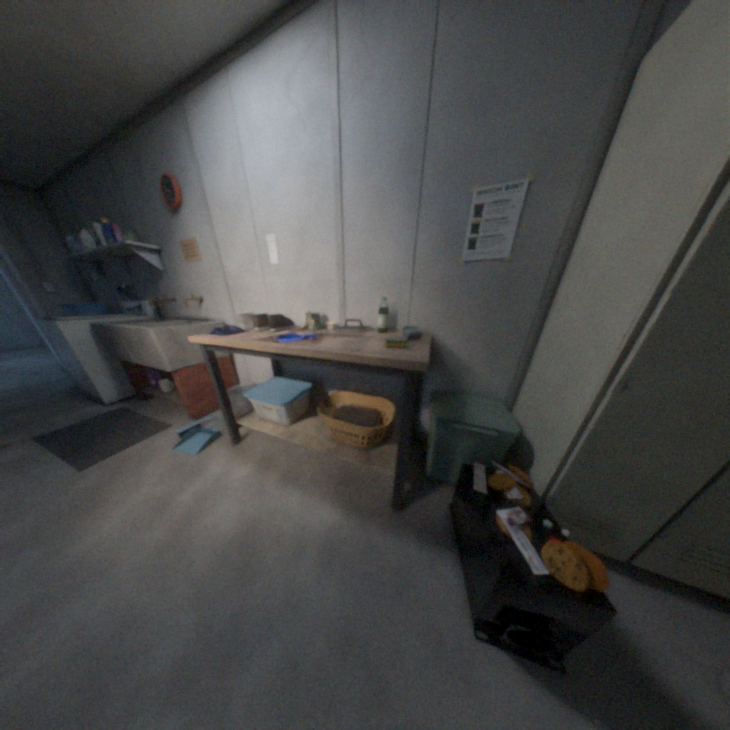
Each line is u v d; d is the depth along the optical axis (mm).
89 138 1569
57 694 515
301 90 961
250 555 795
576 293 729
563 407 713
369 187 994
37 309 2400
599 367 589
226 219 1406
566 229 780
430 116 819
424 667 550
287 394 1302
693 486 558
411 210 960
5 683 531
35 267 2330
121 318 1938
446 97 782
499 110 742
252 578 729
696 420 508
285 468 1207
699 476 545
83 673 544
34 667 554
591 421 607
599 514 687
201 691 518
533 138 734
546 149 731
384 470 978
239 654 572
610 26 599
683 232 430
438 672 543
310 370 1615
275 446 1391
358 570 749
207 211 1441
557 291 844
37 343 4428
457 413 920
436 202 912
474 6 681
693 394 494
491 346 1035
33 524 910
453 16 706
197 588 704
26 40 980
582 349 664
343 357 726
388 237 1041
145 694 515
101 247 1765
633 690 516
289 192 1161
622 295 549
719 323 439
